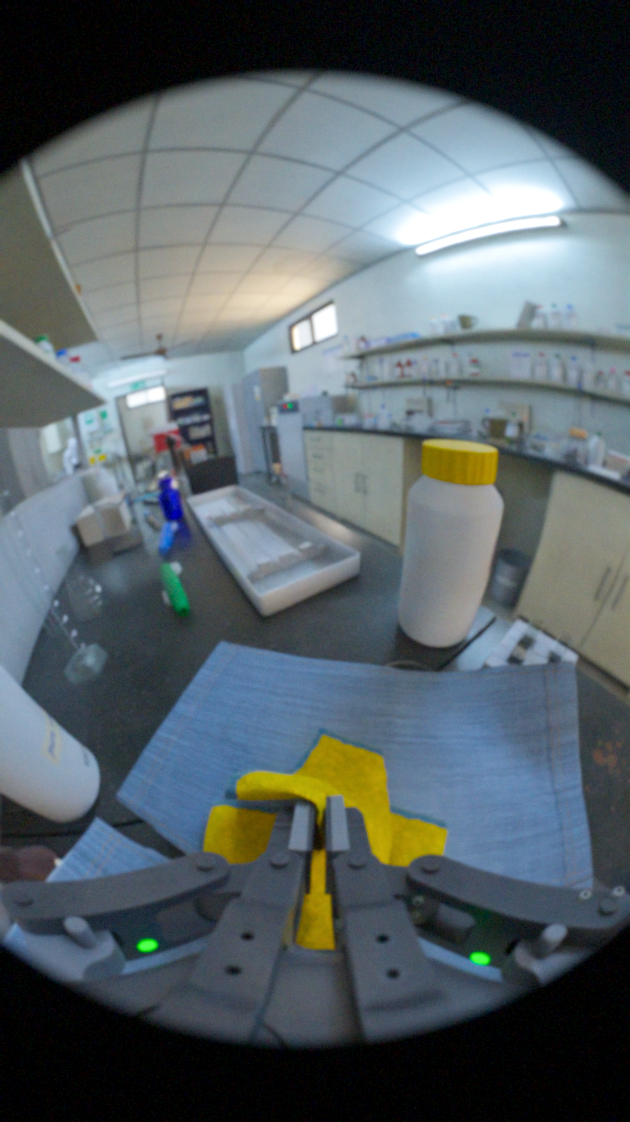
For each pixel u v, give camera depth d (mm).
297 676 227
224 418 4852
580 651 897
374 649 249
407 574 235
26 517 332
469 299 1208
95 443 4180
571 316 660
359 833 62
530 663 174
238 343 4167
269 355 3961
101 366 3153
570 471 780
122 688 224
